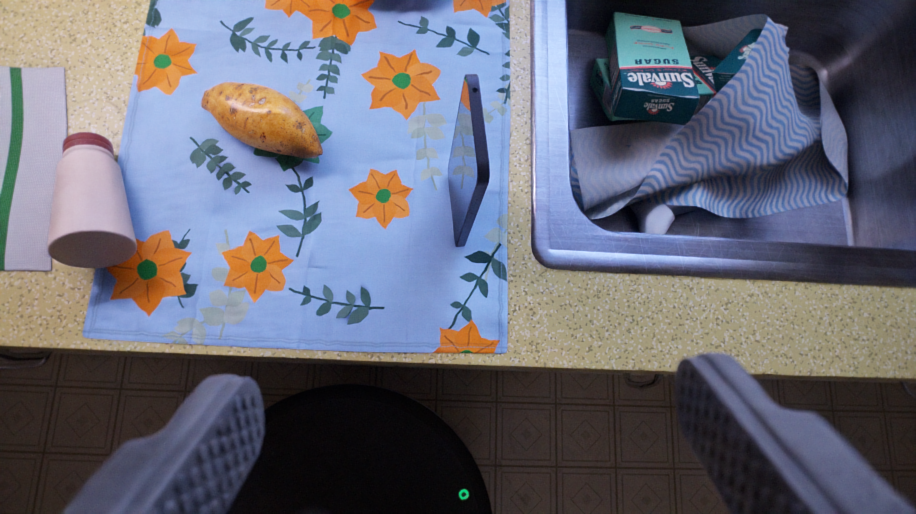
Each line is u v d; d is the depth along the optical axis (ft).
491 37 1.846
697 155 2.197
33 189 1.587
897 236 2.232
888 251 1.786
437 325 1.602
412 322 1.596
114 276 1.552
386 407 3.608
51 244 1.366
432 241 1.660
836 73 2.594
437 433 3.601
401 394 3.698
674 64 2.144
